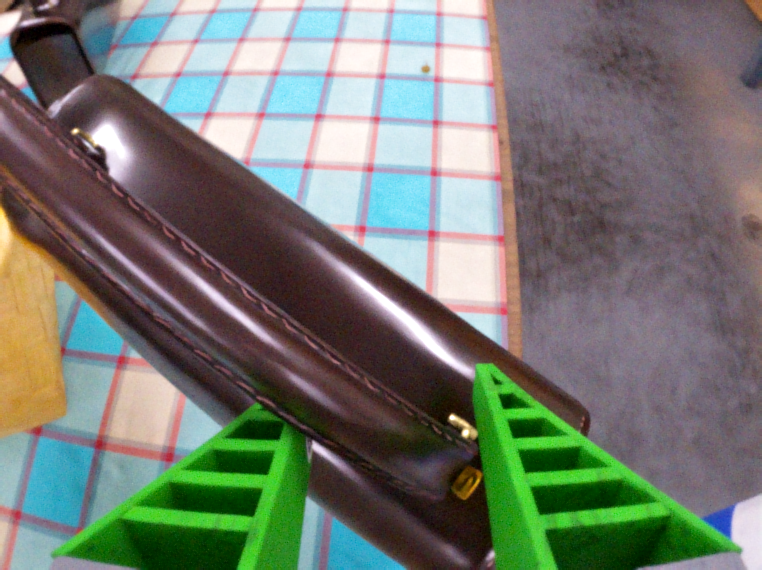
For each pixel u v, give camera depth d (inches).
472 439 5.68
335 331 5.97
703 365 49.65
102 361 14.05
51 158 3.63
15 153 3.59
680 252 56.72
